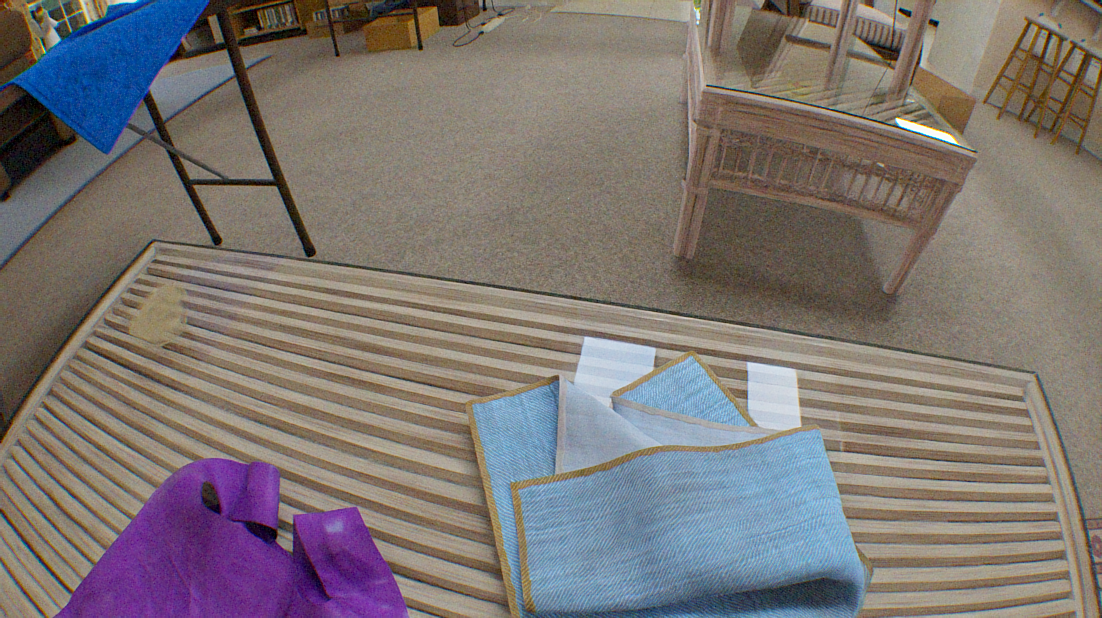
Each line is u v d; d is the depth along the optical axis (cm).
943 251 111.2
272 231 118.1
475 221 117.1
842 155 146.7
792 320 93.8
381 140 151.7
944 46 259.0
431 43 238.7
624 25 259.2
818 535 22.6
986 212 128.1
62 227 133.9
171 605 20.6
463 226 115.8
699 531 24.0
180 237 119.5
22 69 148.7
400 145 148.1
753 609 22.1
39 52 254.6
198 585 21.3
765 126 79.2
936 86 154.0
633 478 27.7
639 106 166.5
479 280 102.5
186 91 237.4
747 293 99.2
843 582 21.6
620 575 23.8
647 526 25.1
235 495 27.2
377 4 286.3
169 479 26.0
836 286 100.8
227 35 66.1
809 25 133.7
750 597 22.9
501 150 142.5
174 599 20.9
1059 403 74.1
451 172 134.1
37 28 41.2
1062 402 74.1
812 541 22.3
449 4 255.9
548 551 25.5
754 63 91.8
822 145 78.2
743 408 32.4
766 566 21.6
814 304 96.9
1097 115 191.0
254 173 142.9
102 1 310.2
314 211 123.5
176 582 21.6
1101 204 148.3
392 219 118.9
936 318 93.6
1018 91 216.8
